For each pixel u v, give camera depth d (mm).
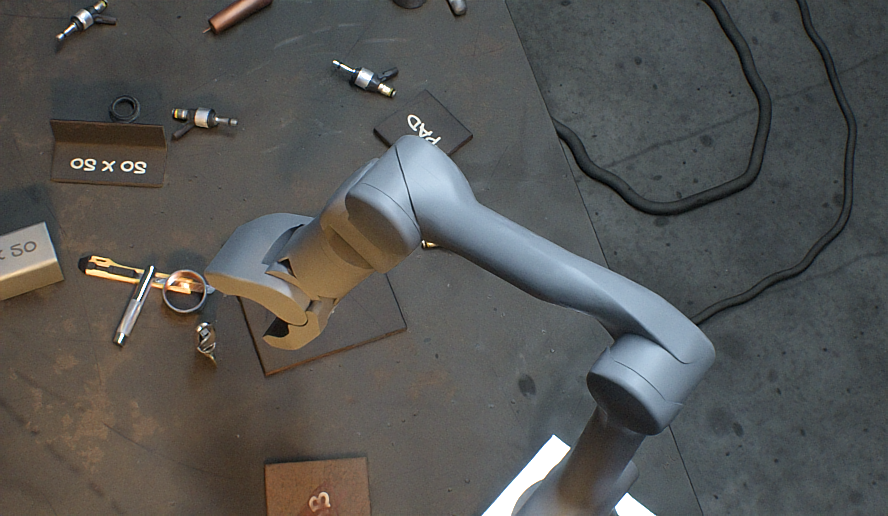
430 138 1799
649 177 2781
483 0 1891
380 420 1671
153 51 1846
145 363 1687
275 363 1684
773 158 2806
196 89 1827
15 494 1622
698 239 2735
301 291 1420
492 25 1877
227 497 1630
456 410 1678
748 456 2576
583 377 1699
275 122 1813
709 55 2889
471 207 1219
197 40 1854
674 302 2684
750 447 2583
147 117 1809
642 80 2862
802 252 2732
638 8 2925
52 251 1681
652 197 2765
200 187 1775
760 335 2665
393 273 1741
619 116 2829
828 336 2669
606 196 2762
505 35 1872
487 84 1843
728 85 2865
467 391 1688
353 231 1305
